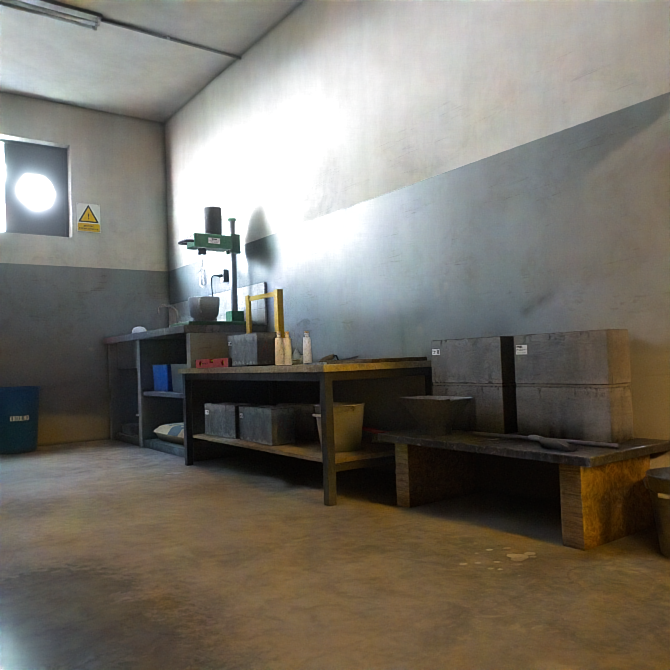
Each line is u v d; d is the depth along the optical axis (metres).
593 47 2.435
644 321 2.286
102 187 5.656
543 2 2.613
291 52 4.183
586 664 1.267
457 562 1.919
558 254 2.570
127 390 5.619
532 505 2.595
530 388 2.432
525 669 1.256
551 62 2.586
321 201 3.924
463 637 1.409
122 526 2.504
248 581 1.821
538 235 2.646
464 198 2.975
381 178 3.458
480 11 2.883
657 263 2.246
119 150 5.759
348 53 3.684
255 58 4.575
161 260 5.939
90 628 1.533
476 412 2.657
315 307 3.991
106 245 5.652
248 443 3.437
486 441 2.349
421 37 3.194
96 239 5.604
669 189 2.209
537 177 2.647
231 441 3.553
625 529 2.113
